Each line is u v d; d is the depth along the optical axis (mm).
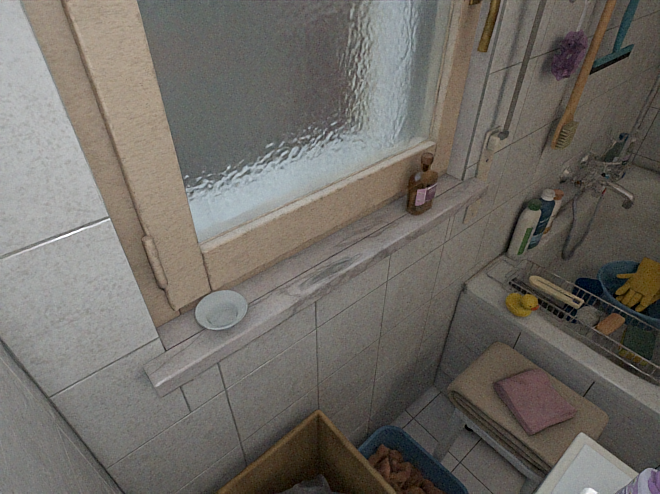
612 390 1032
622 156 1488
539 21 756
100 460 611
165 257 541
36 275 419
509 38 776
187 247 556
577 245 1710
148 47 408
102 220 437
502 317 1208
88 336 494
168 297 582
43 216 396
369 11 590
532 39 771
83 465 502
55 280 434
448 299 1266
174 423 685
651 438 1009
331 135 662
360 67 631
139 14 389
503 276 1307
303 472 1073
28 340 447
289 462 986
